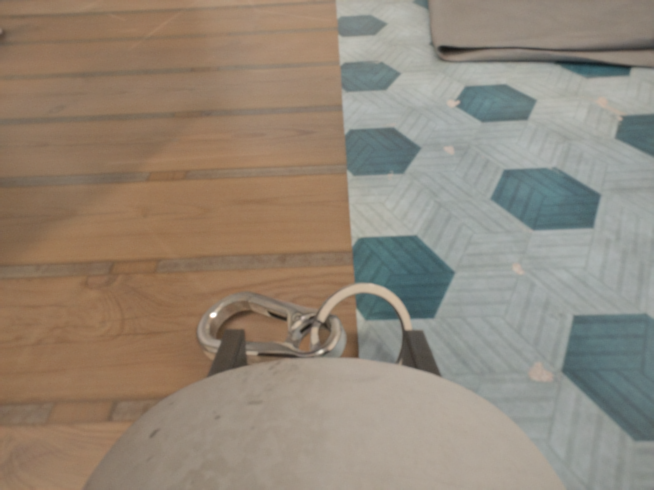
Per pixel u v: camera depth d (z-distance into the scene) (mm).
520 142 172
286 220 150
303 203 155
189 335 120
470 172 161
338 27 261
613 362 108
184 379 111
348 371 55
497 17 248
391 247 137
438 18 242
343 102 201
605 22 234
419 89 205
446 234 140
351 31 256
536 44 214
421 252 135
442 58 221
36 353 119
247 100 208
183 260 139
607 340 112
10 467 99
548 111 186
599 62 213
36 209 160
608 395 102
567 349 111
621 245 133
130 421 104
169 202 159
